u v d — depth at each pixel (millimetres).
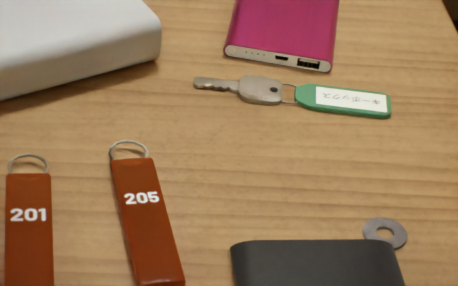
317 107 659
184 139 628
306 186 610
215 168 613
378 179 621
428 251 582
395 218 599
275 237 578
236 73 680
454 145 651
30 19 647
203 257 561
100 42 645
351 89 676
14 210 558
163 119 639
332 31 710
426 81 696
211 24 717
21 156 596
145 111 643
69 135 620
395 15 749
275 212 592
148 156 614
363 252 559
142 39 659
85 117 633
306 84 675
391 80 693
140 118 638
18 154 604
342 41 719
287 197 602
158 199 576
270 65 690
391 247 568
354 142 643
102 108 641
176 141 626
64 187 588
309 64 693
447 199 615
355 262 553
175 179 603
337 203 602
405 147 645
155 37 663
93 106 641
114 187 593
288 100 666
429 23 746
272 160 623
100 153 612
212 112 649
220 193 598
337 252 557
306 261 550
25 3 659
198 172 609
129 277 546
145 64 677
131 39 655
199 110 649
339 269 548
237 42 689
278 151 630
